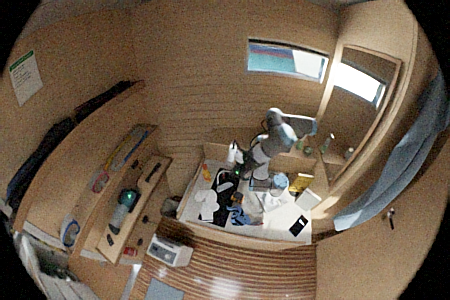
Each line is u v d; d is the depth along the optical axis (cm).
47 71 18.1
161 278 87.2
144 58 74.2
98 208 43.7
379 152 29.1
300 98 93.3
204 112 103.9
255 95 94.3
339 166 51.2
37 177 14.6
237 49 73.4
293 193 81.7
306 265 90.3
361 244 45.8
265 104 98.7
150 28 60.6
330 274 60.2
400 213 22.8
